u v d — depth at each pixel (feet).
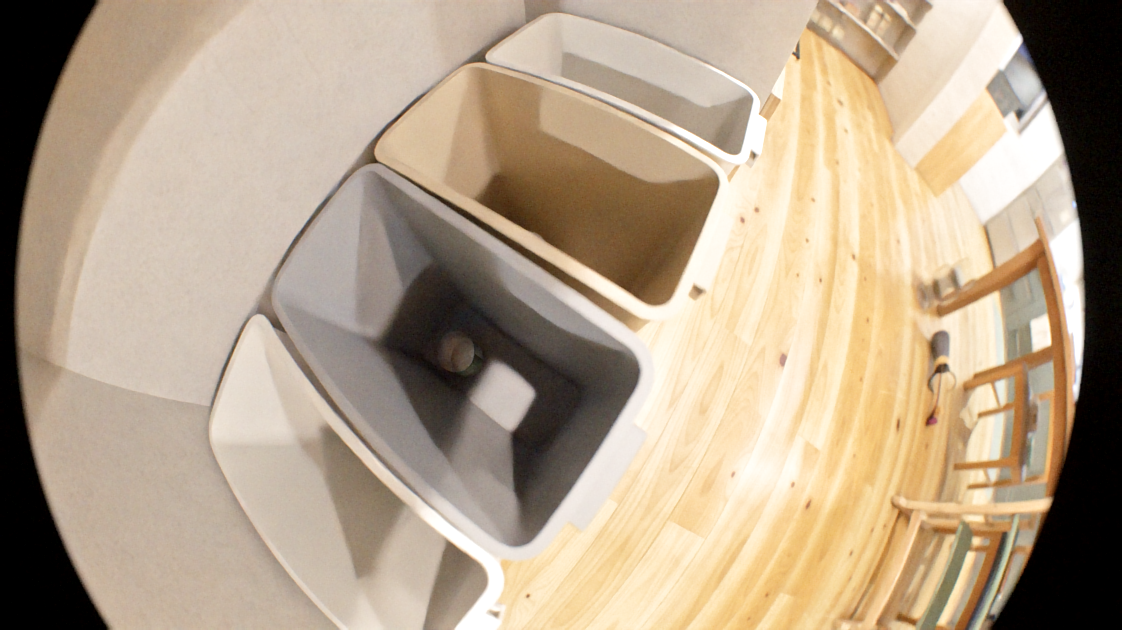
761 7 0.667
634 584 1.527
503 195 1.808
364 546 0.850
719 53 0.969
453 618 0.598
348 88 0.830
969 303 1.317
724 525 1.610
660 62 1.139
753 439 1.776
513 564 1.601
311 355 0.697
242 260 0.765
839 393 1.809
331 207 0.843
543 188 1.525
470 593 0.666
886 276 2.099
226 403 0.683
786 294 2.076
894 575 0.864
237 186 0.628
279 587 0.444
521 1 1.224
